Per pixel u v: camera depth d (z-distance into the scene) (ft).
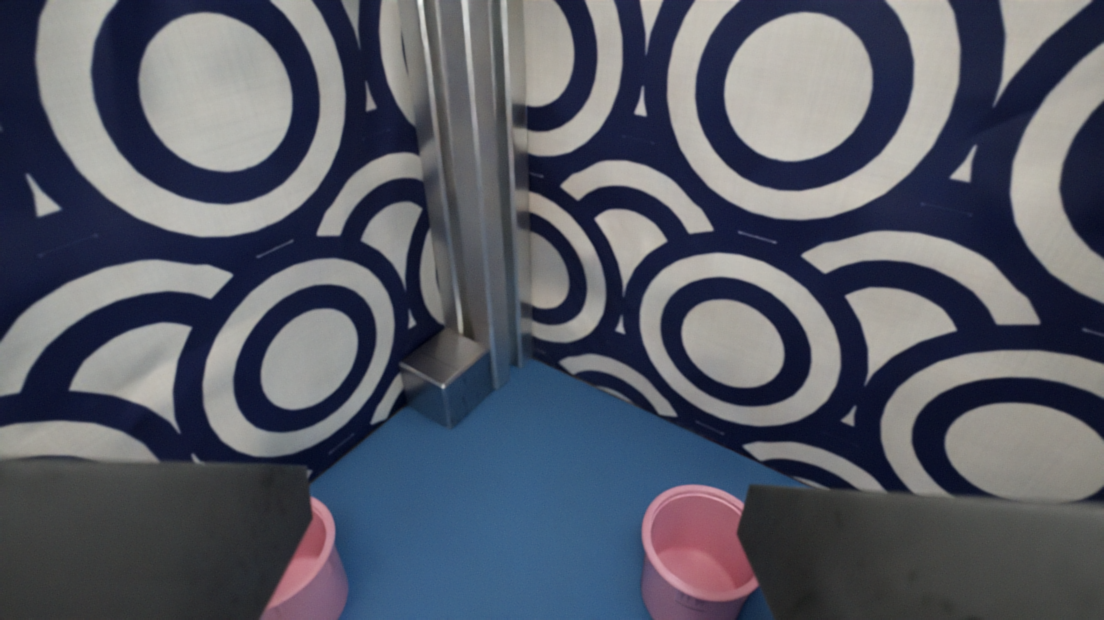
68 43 0.515
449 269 1.029
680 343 0.977
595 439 1.050
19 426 0.585
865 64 0.625
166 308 0.669
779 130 0.711
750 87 0.704
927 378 0.762
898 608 0.186
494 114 0.893
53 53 0.509
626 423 1.082
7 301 0.542
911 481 0.856
